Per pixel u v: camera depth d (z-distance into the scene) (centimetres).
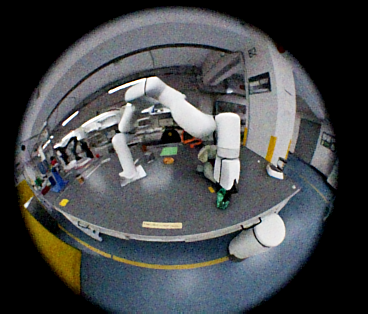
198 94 252.4
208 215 33.0
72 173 84.6
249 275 29.8
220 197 32.7
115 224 30.4
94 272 32.0
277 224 31.4
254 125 78.0
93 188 53.1
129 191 49.8
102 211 35.8
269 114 50.9
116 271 45.0
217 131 25.2
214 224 29.0
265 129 62.7
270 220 36.9
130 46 35.1
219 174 30.6
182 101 22.6
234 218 29.0
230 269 44.9
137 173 63.1
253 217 26.6
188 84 239.3
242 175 51.5
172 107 25.8
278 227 29.3
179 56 125.5
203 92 247.2
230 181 25.6
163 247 80.6
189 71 191.2
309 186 70.4
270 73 24.6
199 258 65.2
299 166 148.2
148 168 72.0
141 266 57.6
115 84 188.2
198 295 27.3
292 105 30.9
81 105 194.1
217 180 32.4
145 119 296.4
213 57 100.1
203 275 46.9
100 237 80.2
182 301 22.7
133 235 27.6
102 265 45.4
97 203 40.4
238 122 20.0
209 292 28.1
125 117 40.7
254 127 78.9
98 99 227.9
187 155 86.5
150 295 27.6
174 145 118.9
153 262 63.5
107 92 213.0
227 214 31.5
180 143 124.7
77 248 49.2
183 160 78.1
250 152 82.2
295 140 200.5
